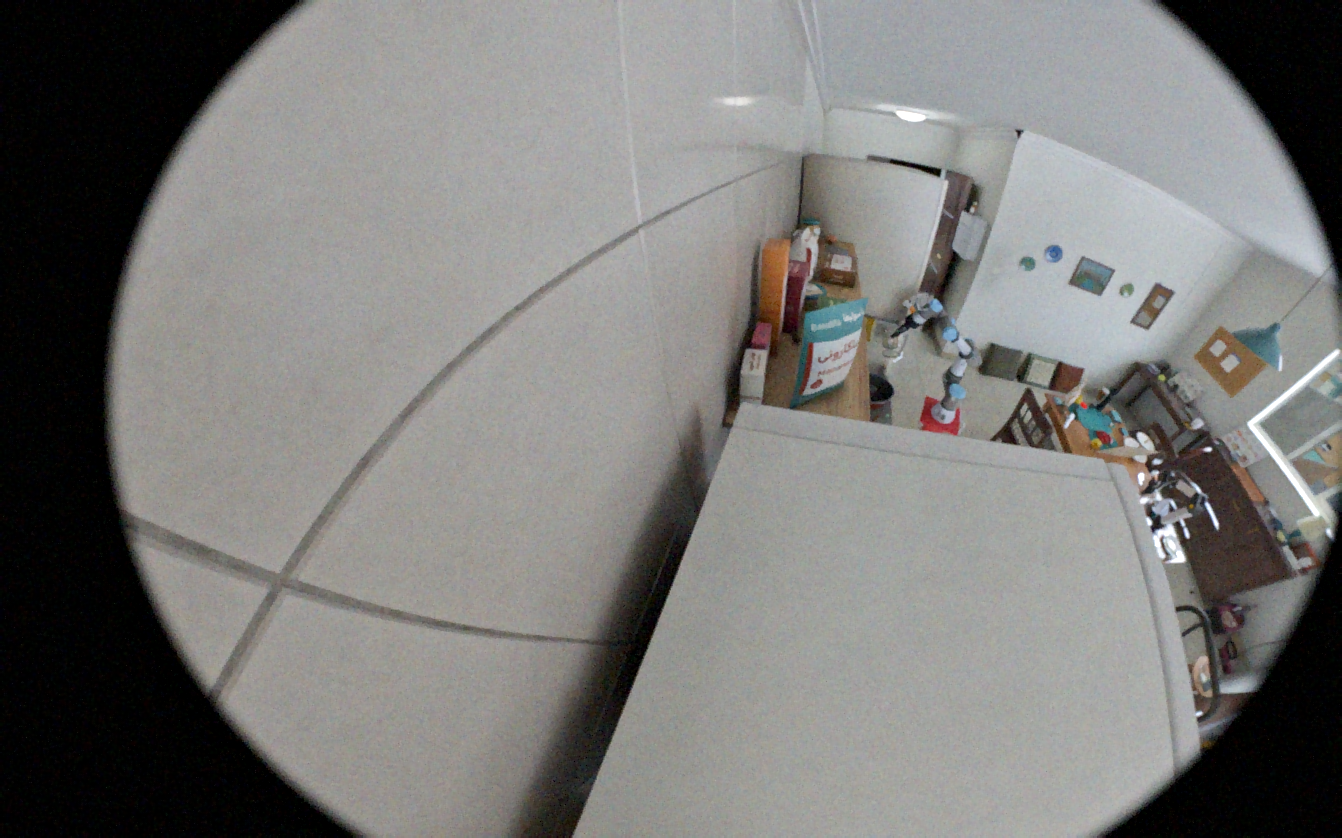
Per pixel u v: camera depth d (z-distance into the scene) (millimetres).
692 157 238
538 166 104
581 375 185
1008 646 186
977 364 1298
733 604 251
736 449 373
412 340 80
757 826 97
